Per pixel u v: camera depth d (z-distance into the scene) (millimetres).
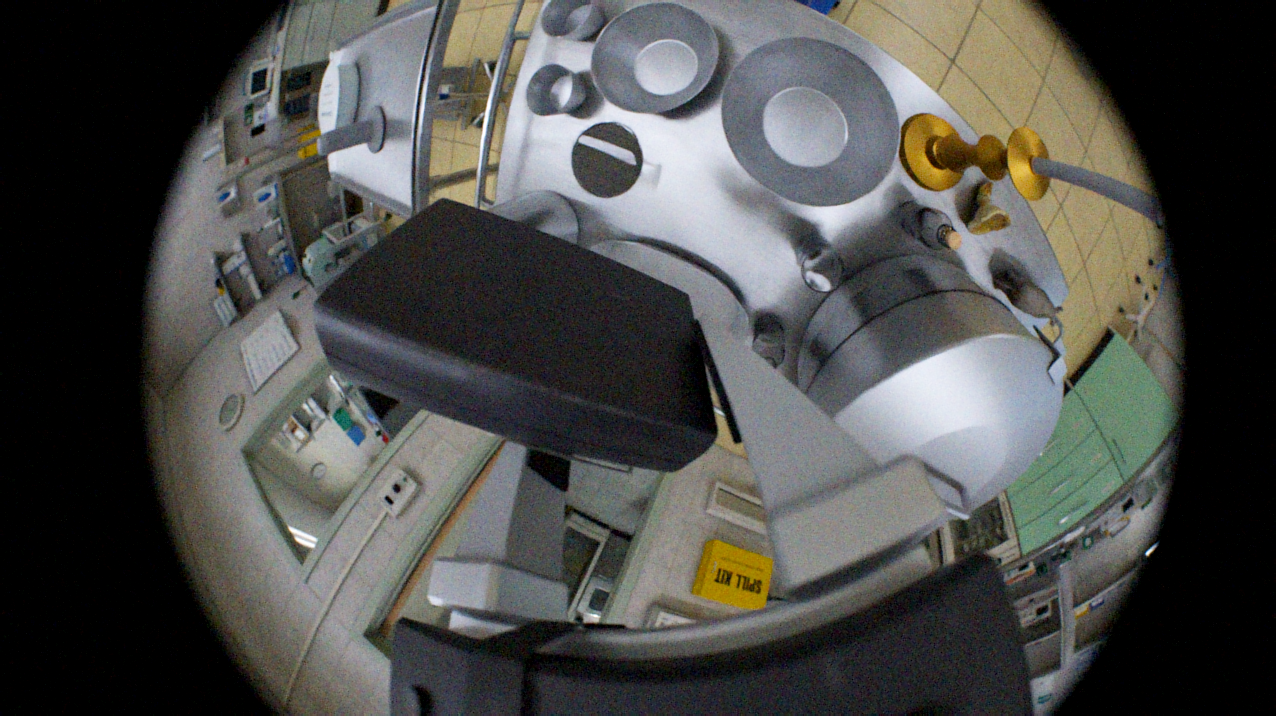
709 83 212
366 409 2786
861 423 192
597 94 245
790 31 146
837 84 159
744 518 1590
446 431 1315
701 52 182
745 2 135
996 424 134
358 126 196
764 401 51
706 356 67
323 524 1763
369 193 319
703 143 258
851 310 250
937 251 227
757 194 276
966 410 143
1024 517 652
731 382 57
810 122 205
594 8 149
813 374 277
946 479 183
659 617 1055
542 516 60
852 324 237
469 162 1191
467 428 1383
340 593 499
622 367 61
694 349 80
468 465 1252
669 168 286
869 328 214
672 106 214
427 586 970
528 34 195
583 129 277
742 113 205
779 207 277
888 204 226
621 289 80
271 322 895
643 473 2558
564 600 51
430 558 969
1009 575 558
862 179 196
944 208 196
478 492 1348
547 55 215
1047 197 353
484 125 249
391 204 321
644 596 1164
